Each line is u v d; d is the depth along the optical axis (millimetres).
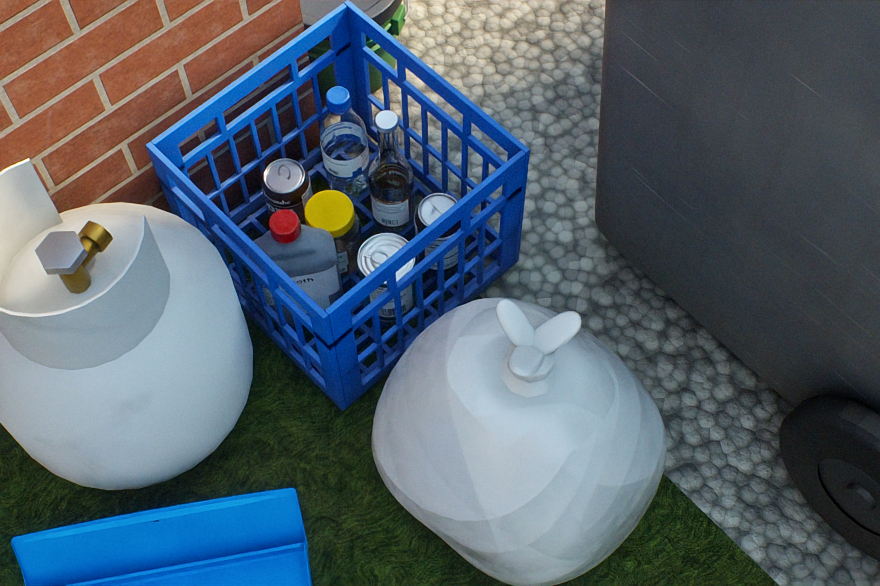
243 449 1555
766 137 1171
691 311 1574
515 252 1637
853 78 1010
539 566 1268
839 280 1237
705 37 1142
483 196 1423
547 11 1892
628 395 1231
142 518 1330
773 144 1169
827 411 1339
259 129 1638
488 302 1284
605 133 1440
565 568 1280
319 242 1478
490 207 1471
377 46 1717
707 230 1393
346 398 1545
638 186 1458
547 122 1791
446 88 1477
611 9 1246
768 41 1069
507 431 1177
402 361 1327
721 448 1544
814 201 1178
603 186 1540
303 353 1526
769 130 1159
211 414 1358
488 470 1197
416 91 1557
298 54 1534
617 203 1536
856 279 1210
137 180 1526
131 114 1429
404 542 1493
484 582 1468
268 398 1588
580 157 1760
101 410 1259
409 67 1519
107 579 1330
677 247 1483
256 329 1636
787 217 1237
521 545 1239
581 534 1232
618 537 1312
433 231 1385
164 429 1297
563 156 1761
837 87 1035
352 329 1407
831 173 1125
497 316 1131
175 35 1386
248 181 1709
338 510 1514
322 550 1490
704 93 1207
